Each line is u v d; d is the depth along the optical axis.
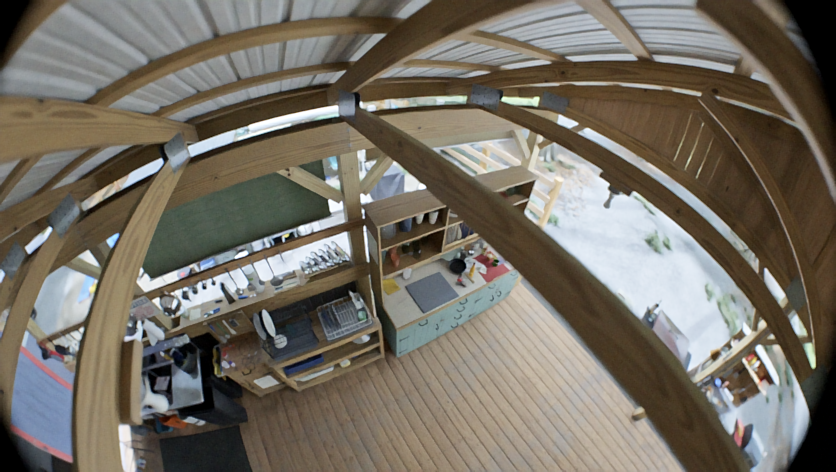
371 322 2.422
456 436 2.262
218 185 1.341
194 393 1.604
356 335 2.329
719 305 3.029
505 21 0.744
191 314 1.832
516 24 0.756
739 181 0.782
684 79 0.560
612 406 2.235
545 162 7.821
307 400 2.498
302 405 2.441
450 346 3.152
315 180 1.783
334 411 2.437
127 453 1.074
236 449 1.837
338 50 0.972
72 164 0.497
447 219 2.256
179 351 1.767
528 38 0.919
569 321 0.499
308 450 2.037
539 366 2.866
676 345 1.846
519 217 0.578
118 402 0.236
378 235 1.943
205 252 1.739
